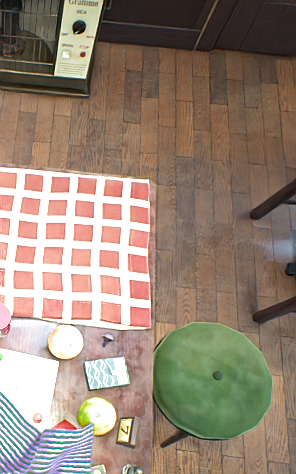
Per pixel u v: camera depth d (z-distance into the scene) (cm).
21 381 102.5
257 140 193.1
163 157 190.0
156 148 191.5
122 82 202.8
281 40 200.4
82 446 93.5
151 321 107.7
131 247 112.8
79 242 113.3
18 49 193.3
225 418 112.2
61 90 200.7
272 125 195.7
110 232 114.2
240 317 167.4
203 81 203.3
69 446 90.6
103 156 190.2
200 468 150.4
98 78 203.5
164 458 151.3
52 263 111.4
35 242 113.2
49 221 115.1
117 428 99.7
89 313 107.1
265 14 190.6
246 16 192.3
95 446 98.4
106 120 196.0
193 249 176.3
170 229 179.1
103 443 98.6
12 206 116.5
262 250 176.3
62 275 110.2
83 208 116.4
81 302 108.0
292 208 182.5
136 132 194.1
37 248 112.7
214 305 168.9
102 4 162.1
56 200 117.1
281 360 162.3
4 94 200.4
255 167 188.7
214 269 173.6
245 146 192.1
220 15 192.2
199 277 172.5
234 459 151.3
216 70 205.4
